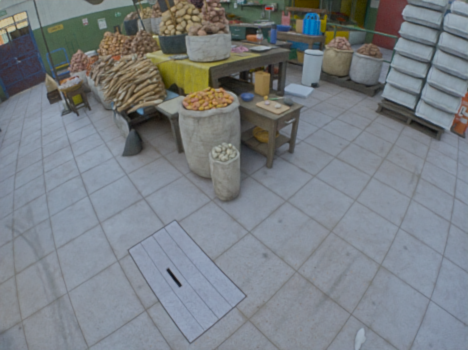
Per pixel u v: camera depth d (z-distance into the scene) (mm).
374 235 1346
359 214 1493
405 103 2592
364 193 1647
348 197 1626
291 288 1134
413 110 2623
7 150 2491
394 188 1667
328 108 2859
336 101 3055
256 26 4254
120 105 2070
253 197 1674
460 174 1749
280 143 1969
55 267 1211
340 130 2402
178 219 1537
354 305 1018
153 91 1987
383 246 1274
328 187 1720
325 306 1037
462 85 1780
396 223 1399
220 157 1394
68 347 843
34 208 1619
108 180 1880
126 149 2121
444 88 1965
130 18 3523
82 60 3651
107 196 1725
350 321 955
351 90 3456
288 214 1536
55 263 1233
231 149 1484
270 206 1600
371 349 825
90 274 1197
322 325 961
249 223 1493
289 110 1685
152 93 1959
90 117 3006
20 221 1499
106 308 1043
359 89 3364
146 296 1114
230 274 1219
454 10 1496
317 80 3453
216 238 1411
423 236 1285
